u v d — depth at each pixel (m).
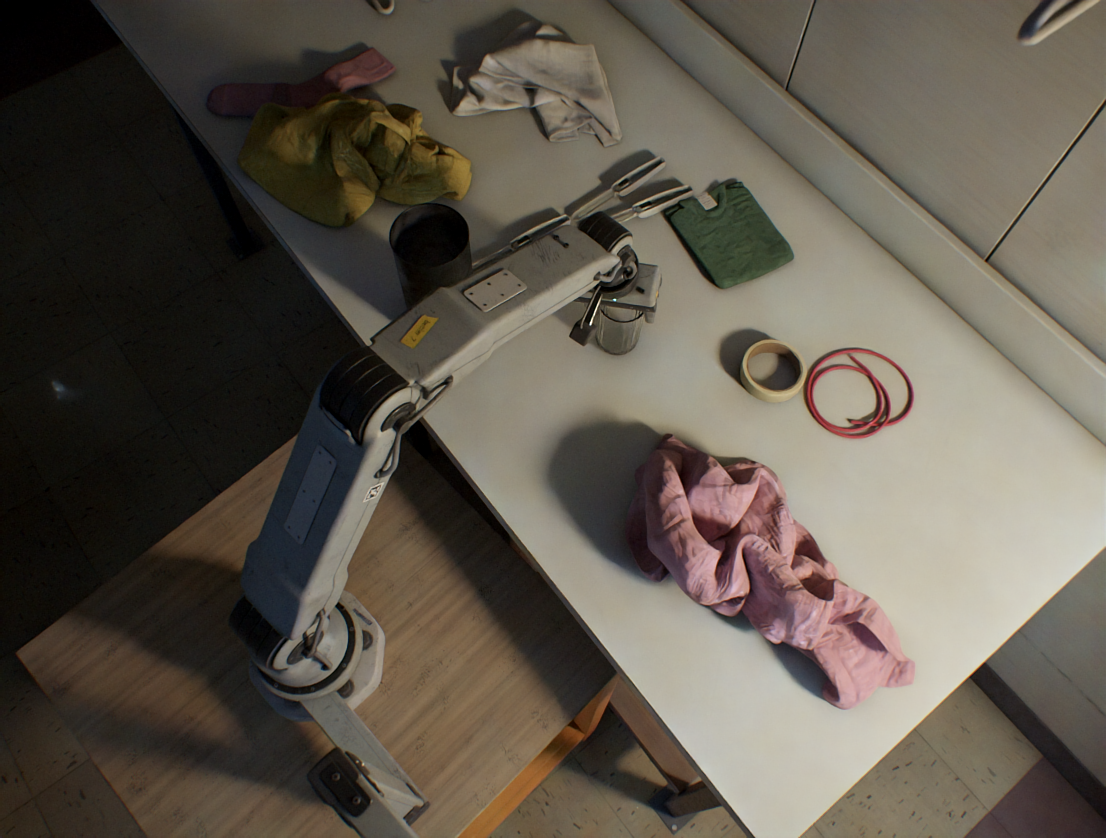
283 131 1.389
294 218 1.388
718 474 1.108
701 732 1.074
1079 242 1.127
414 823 1.128
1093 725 1.688
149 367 2.240
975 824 1.830
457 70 1.513
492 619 1.242
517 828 1.806
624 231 0.994
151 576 1.257
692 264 1.369
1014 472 1.231
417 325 0.843
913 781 1.863
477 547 1.287
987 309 1.286
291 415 2.192
